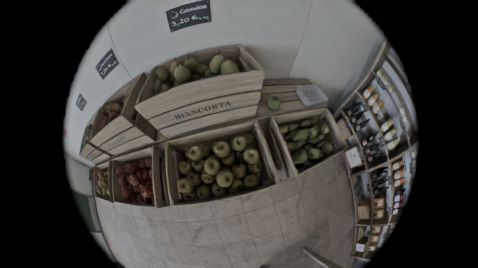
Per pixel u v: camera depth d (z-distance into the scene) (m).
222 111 0.476
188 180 0.445
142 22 0.131
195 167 0.521
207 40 0.403
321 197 1.001
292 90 0.695
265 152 0.506
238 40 0.447
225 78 0.318
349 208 0.860
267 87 0.690
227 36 0.411
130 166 0.428
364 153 0.807
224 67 0.349
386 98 0.369
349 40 0.326
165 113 0.362
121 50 0.177
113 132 0.282
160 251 0.599
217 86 0.338
